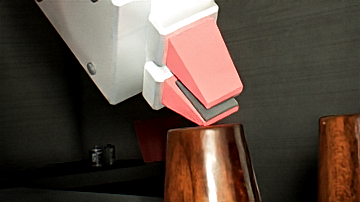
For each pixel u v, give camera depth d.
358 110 1.914
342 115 0.356
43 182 1.997
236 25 2.211
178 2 0.422
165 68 0.437
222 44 0.420
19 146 2.651
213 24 0.422
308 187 2.028
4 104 2.644
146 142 2.247
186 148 0.378
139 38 0.433
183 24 0.413
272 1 2.113
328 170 0.357
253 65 2.165
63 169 2.290
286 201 2.082
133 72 0.449
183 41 0.415
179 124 2.280
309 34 2.022
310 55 2.020
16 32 2.695
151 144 2.241
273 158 2.114
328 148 0.358
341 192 0.351
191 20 0.415
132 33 0.427
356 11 1.916
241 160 0.381
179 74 0.419
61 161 2.719
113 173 2.096
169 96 0.437
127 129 2.574
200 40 0.417
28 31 2.717
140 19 0.423
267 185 2.130
